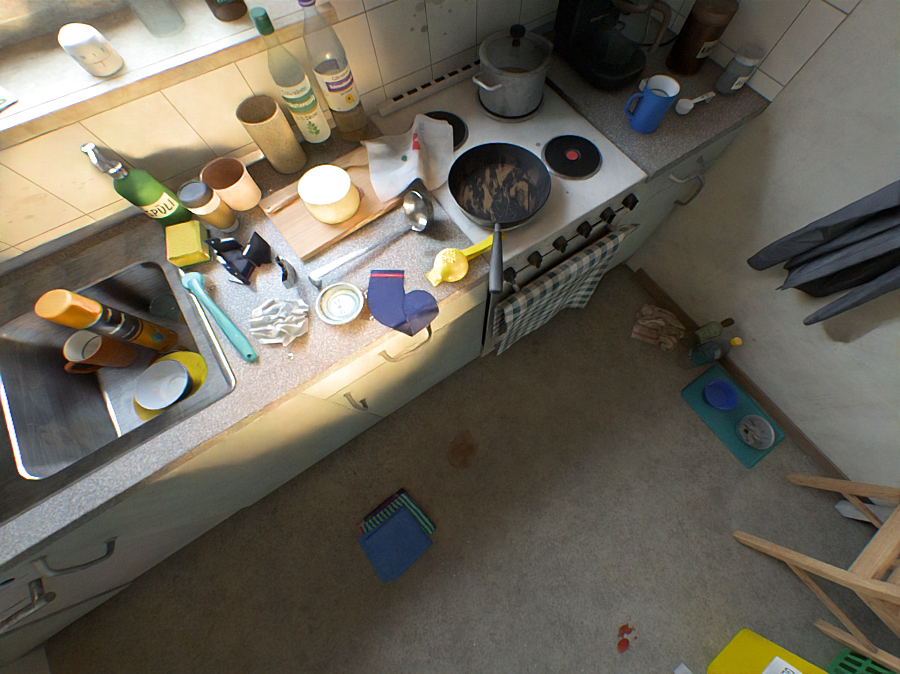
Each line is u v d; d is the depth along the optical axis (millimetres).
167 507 760
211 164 705
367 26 712
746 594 1237
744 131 974
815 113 831
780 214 1015
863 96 752
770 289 1166
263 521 1300
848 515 1302
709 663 1168
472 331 1051
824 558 1278
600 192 790
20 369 656
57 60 580
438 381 1374
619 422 1440
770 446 1409
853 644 1081
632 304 1629
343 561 1258
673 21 963
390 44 766
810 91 817
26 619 844
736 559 1274
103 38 548
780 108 881
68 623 1084
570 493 1345
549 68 920
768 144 944
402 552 1249
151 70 574
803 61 794
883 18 674
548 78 907
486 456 1388
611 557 1272
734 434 1426
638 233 1295
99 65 553
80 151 612
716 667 1136
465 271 680
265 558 1259
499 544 1282
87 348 754
